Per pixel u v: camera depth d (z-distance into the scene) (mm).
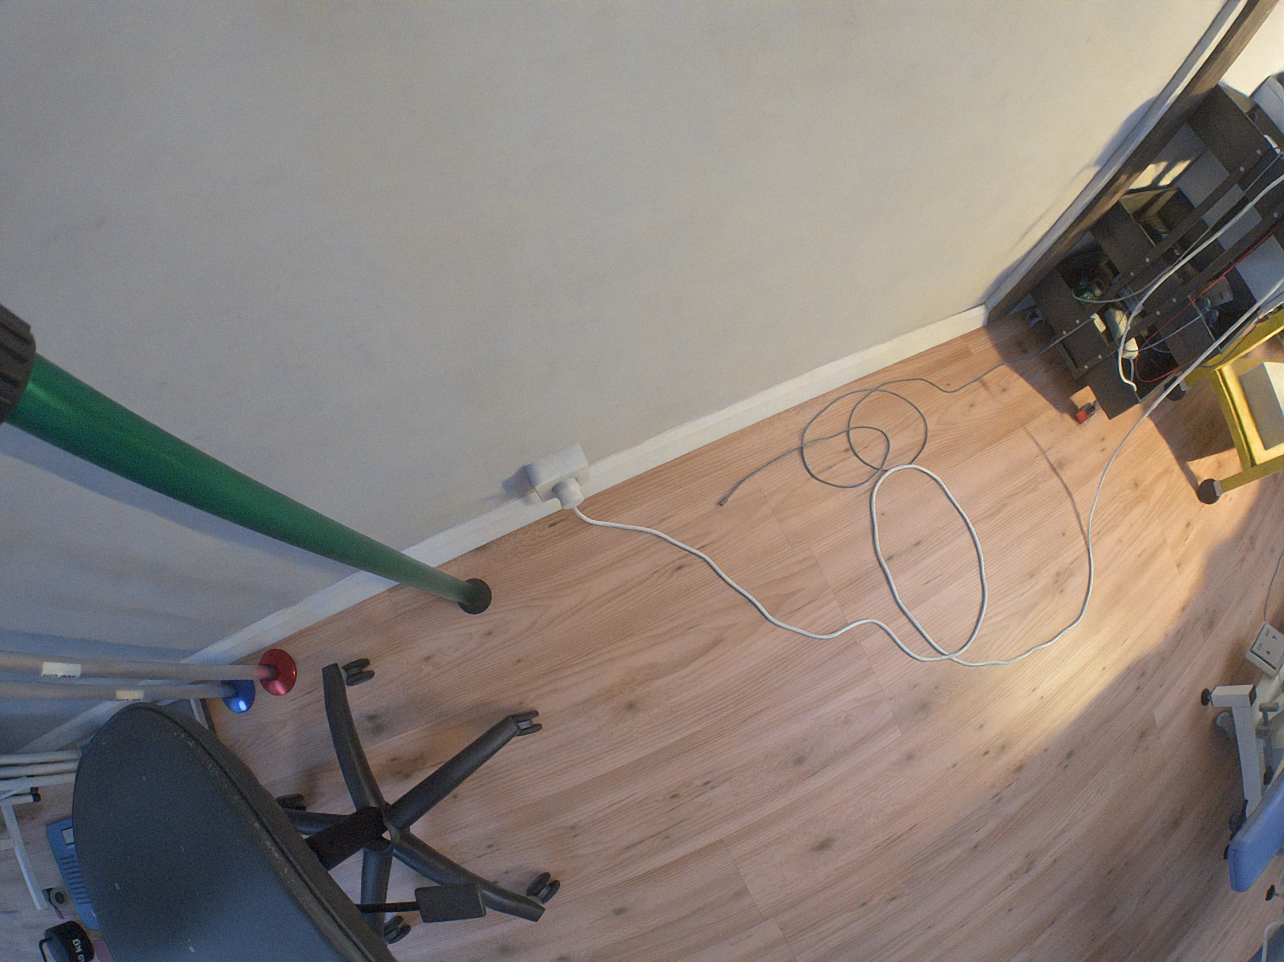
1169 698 819
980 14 251
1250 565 890
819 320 738
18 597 360
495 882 780
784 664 873
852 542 923
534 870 787
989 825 783
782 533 928
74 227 160
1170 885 688
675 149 338
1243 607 861
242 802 314
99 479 327
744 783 824
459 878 661
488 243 356
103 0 78
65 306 193
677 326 593
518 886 779
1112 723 817
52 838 704
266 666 825
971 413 987
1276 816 364
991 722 835
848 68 299
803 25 253
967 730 833
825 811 808
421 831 801
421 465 624
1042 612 883
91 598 461
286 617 841
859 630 885
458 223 325
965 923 731
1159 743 794
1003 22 259
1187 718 802
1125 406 827
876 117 361
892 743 834
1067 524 927
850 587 903
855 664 870
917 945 727
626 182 354
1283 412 664
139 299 229
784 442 969
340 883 768
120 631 573
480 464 700
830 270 606
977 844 775
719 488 948
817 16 247
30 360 123
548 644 884
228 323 292
